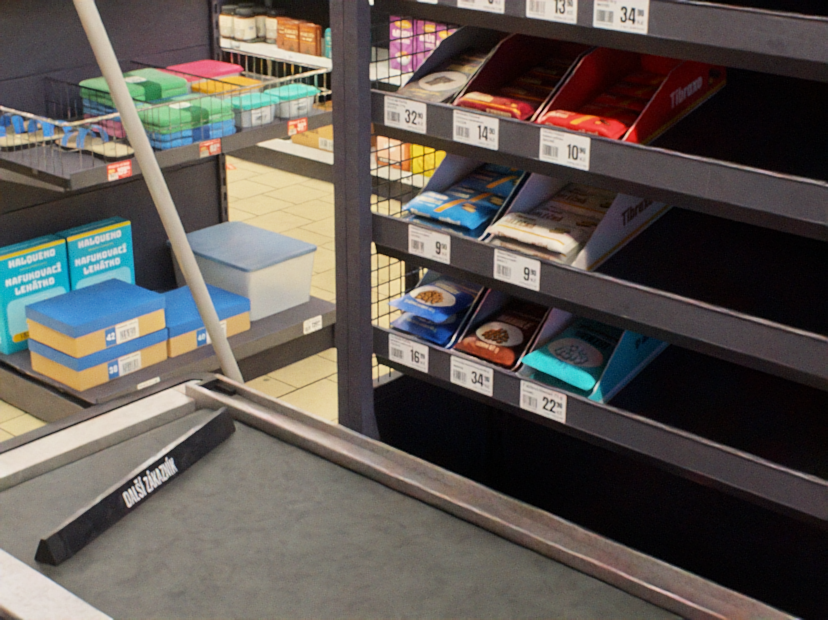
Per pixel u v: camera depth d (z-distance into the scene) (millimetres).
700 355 1858
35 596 1571
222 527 1752
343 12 1817
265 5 6325
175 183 4408
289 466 1903
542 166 1715
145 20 4169
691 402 1776
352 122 1858
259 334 4117
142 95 3863
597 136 1633
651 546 2143
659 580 1646
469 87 1820
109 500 1759
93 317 3723
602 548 1708
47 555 1665
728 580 2062
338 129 1880
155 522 1763
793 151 1608
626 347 1808
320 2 6359
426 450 2198
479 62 1897
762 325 1549
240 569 1662
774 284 1679
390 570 1661
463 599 1604
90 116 3900
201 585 1629
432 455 2213
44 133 3762
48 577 1644
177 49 4287
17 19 3850
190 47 4320
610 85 1818
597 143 1632
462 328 1933
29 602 1560
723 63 1514
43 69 3950
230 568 1664
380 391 2064
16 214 4002
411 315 1967
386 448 1926
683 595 1617
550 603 1597
